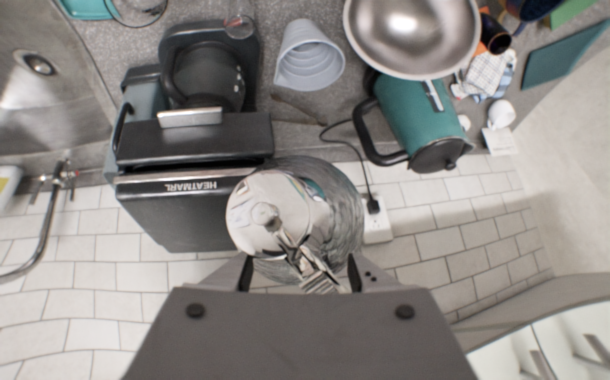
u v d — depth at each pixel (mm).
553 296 413
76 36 338
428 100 464
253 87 511
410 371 59
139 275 587
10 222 586
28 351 462
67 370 453
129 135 271
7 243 560
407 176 784
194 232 359
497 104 656
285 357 66
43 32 459
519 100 681
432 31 407
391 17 420
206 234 372
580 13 431
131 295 560
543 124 1033
